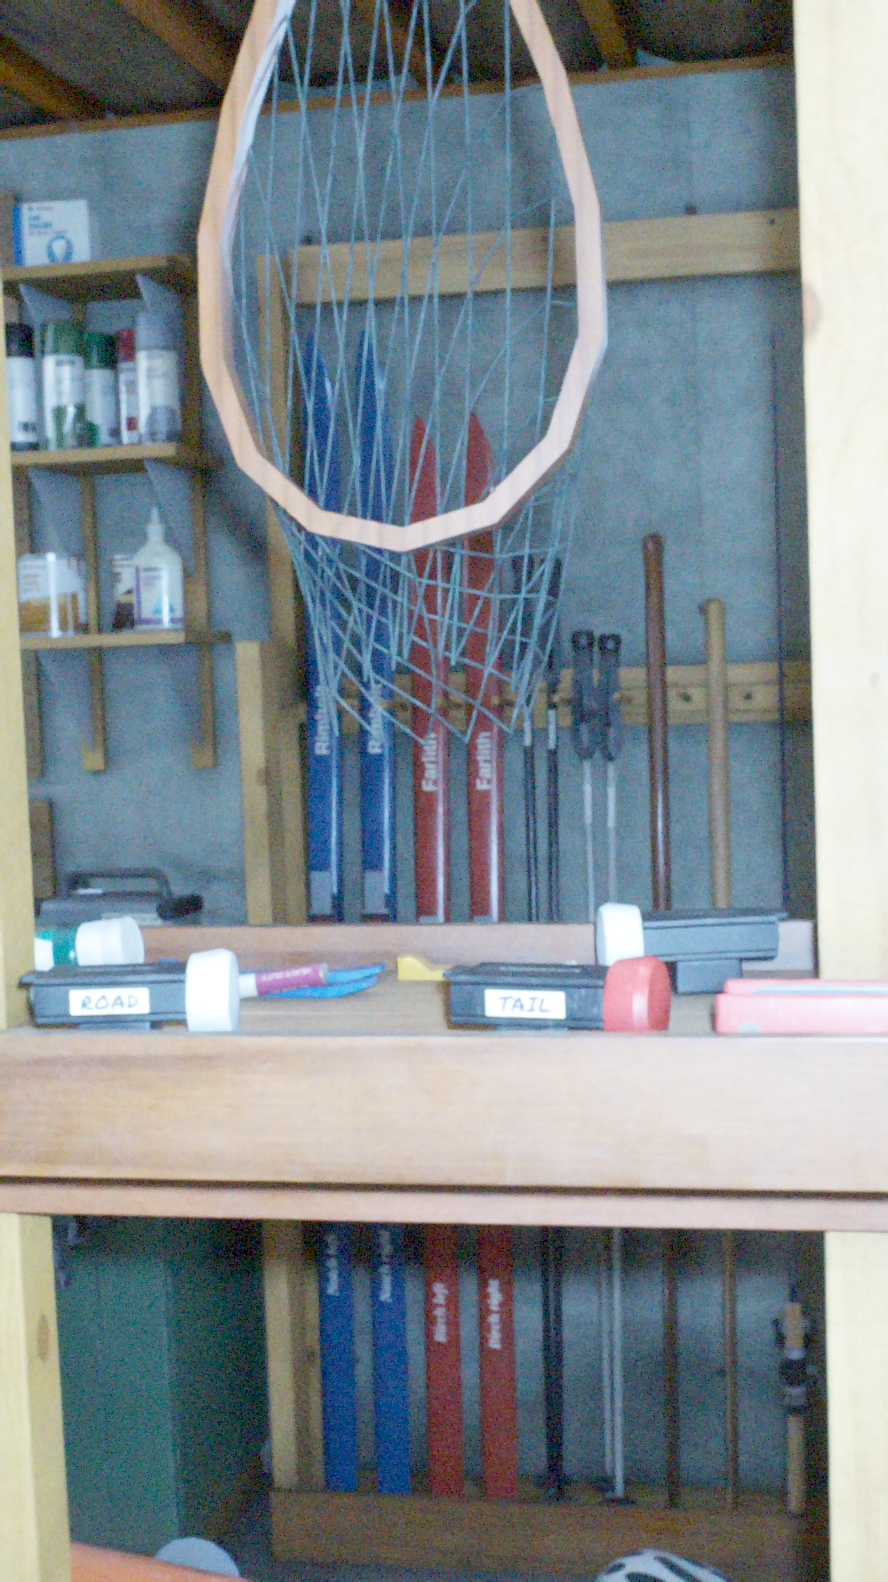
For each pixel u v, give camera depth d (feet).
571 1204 2.575
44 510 10.709
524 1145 2.229
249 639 10.536
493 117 2.857
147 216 10.466
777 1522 9.332
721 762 9.675
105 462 9.864
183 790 10.676
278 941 3.204
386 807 10.023
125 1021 2.511
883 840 2.520
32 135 10.796
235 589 10.530
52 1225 4.080
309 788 10.125
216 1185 2.670
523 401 10.147
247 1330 10.473
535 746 10.276
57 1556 2.909
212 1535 9.933
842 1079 2.152
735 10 9.437
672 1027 2.617
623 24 9.807
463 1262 10.572
